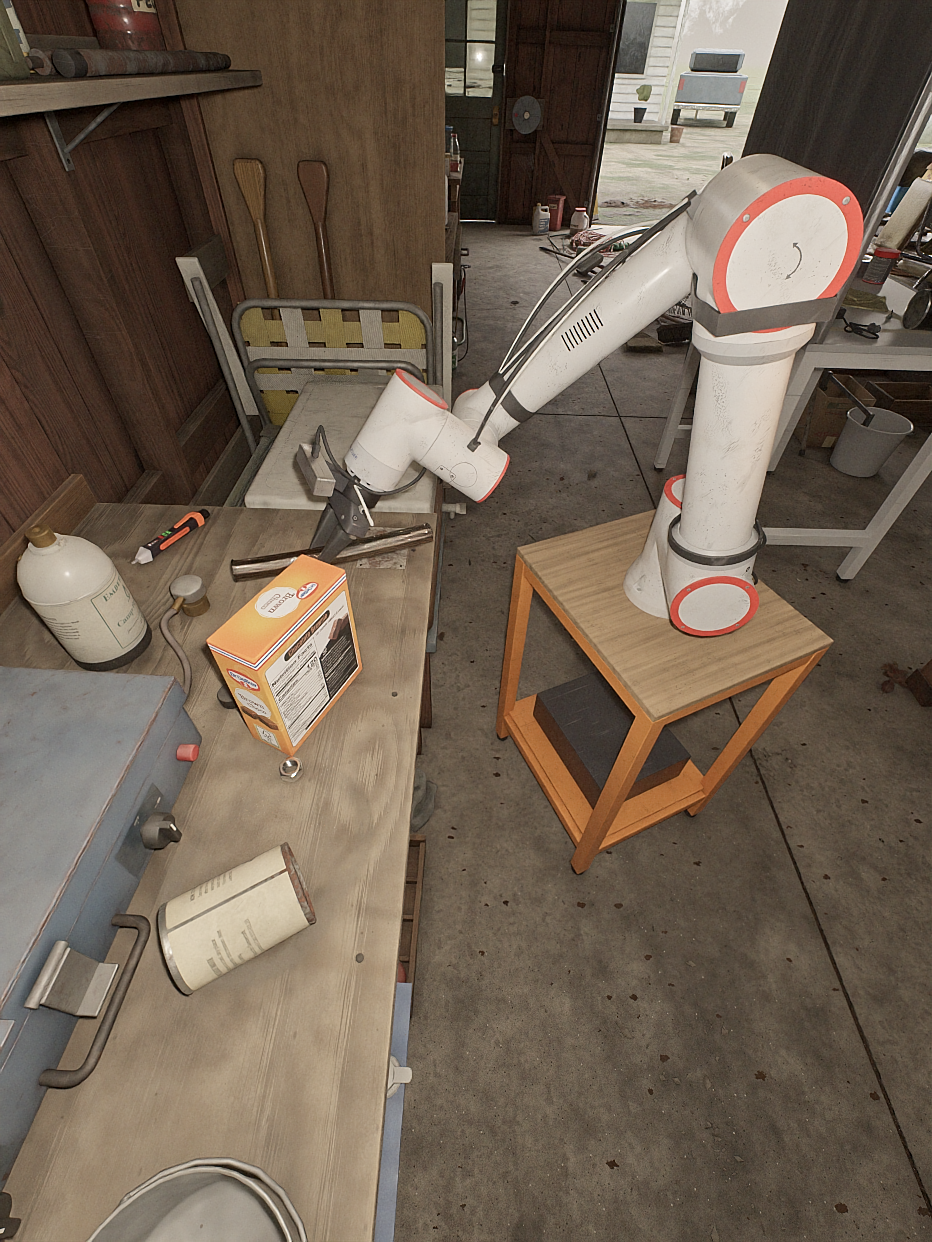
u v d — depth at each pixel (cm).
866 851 138.1
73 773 49.0
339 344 143.9
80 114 101.0
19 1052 39.3
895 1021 113.5
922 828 142.7
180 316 146.5
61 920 42.5
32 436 97.7
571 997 115.0
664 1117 102.2
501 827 140.0
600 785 122.0
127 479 125.8
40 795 47.4
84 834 45.2
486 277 490.9
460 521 231.9
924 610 200.7
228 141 132.6
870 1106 104.1
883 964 120.7
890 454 257.2
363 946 51.0
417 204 141.0
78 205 95.0
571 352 69.7
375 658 75.3
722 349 54.0
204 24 118.7
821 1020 113.3
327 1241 38.3
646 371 350.1
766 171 47.6
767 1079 106.5
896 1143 100.6
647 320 66.8
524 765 152.5
